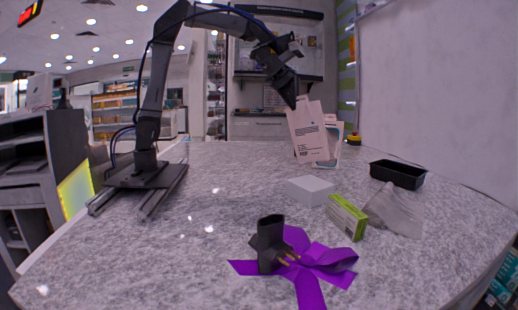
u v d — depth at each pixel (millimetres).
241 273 244
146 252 265
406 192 481
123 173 499
